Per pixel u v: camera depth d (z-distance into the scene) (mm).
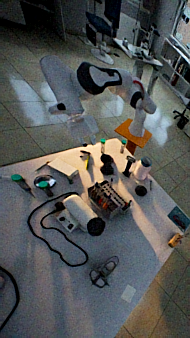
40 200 642
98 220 624
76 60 2601
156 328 1204
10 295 469
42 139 1533
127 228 777
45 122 1654
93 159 889
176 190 2192
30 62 2008
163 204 990
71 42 2828
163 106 3475
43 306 492
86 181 795
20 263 516
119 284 632
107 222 740
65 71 476
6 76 1701
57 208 641
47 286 520
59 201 678
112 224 748
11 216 567
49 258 561
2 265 492
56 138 1622
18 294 475
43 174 702
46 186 587
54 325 483
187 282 1543
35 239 568
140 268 709
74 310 524
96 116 2128
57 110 474
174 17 3580
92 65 484
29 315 468
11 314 448
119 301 603
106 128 2107
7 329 434
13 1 2001
